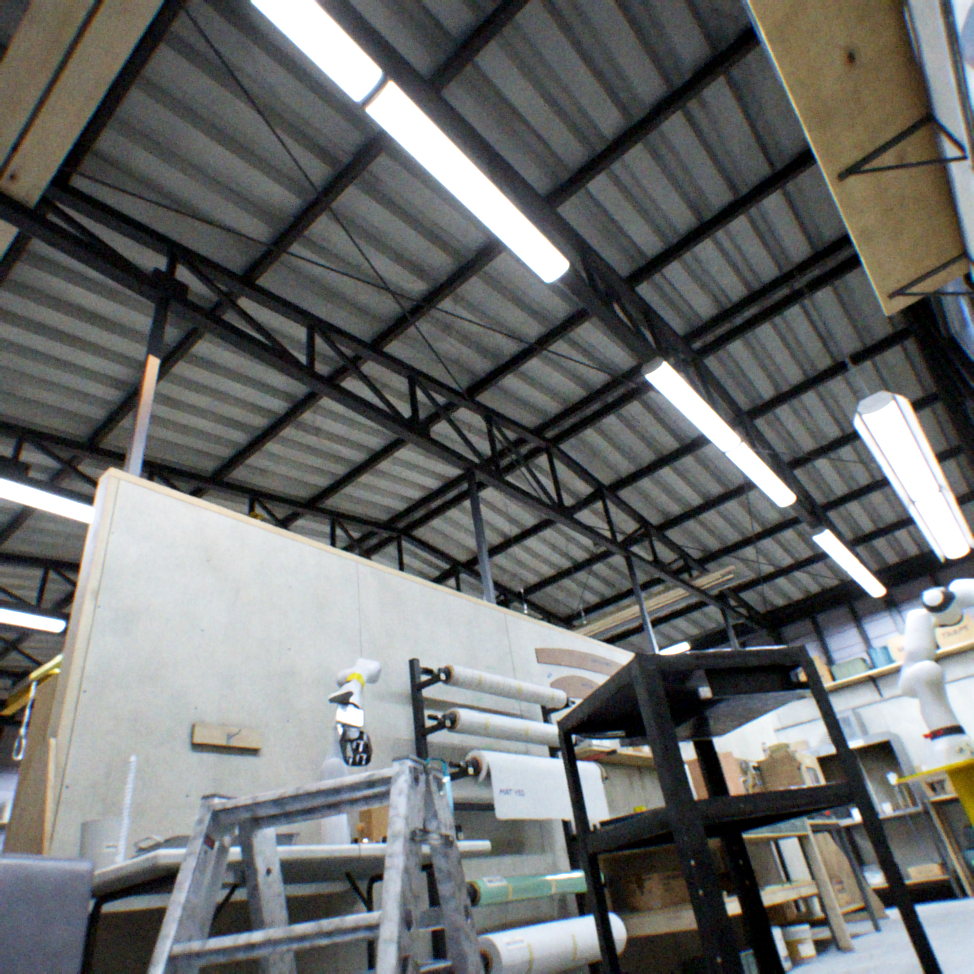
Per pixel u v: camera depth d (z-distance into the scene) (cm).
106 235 350.7
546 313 492.3
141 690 231.2
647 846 216.1
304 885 243.9
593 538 605.0
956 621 274.7
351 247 392.8
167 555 263.0
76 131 266.3
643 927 339.7
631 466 673.2
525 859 339.6
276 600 294.2
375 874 245.6
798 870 606.2
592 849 203.6
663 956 391.1
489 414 549.8
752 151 395.2
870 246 249.5
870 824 169.2
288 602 298.8
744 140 387.1
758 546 816.3
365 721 301.4
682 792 162.1
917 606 848.0
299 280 409.7
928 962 153.6
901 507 767.8
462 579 835.8
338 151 345.8
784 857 595.2
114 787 210.8
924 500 399.6
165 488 276.3
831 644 898.4
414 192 369.4
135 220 335.4
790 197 443.7
